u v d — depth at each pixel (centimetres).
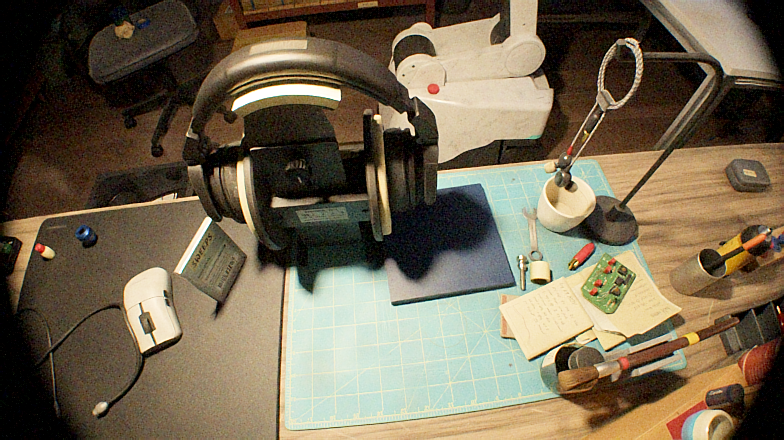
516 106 113.0
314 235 42.0
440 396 36.7
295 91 24.8
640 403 35.2
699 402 25.9
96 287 43.9
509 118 116.3
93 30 219.5
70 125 172.3
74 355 38.8
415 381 37.6
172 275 44.8
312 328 41.0
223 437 34.6
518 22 106.8
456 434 34.9
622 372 30.6
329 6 172.4
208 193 33.2
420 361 38.7
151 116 171.4
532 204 49.4
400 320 41.2
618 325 38.3
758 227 36.0
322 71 24.5
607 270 41.2
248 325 41.2
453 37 123.7
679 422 25.3
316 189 34.0
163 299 40.5
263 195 33.3
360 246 46.5
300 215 35.5
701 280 37.9
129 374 37.9
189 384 37.5
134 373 37.2
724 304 40.7
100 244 47.5
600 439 30.5
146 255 46.5
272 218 35.3
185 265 34.8
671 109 164.6
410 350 39.4
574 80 176.2
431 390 37.1
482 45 127.6
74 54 122.4
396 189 34.1
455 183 51.7
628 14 173.2
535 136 122.1
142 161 154.8
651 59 23.9
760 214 47.6
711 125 158.7
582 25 205.2
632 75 178.8
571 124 159.2
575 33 200.2
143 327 38.7
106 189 130.4
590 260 44.6
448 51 128.5
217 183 32.9
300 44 24.4
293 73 24.4
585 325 39.0
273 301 42.8
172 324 39.6
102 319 41.5
